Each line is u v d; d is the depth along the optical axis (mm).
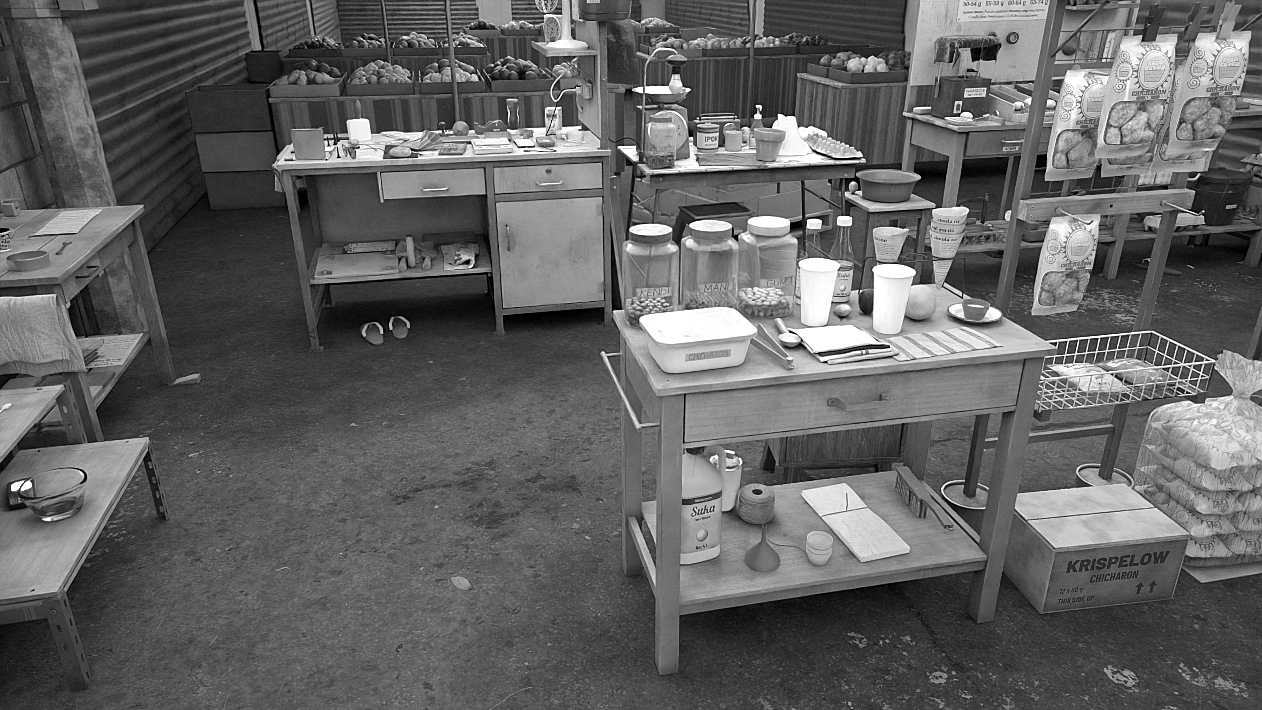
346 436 3053
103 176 3512
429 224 4242
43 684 2011
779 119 3980
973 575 2162
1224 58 1795
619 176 6261
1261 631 2153
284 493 2722
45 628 2180
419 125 5800
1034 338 1923
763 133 3847
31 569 1963
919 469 2413
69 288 2610
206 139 5755
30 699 1972
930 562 2069
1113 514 2255
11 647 2122
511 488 2739
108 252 2938
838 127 6244
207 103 5657
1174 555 2198
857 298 2163
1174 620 2186
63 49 3303
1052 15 1919
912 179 4274
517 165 3609
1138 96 1786
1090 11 4421
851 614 2199
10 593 1890
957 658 2061
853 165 3985
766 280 1997
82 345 3242
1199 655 2077
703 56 8235
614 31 3630
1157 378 2108
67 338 2491
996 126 4044
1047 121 4117
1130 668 2037
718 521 2045
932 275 4354
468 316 4112
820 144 4138
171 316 4125
